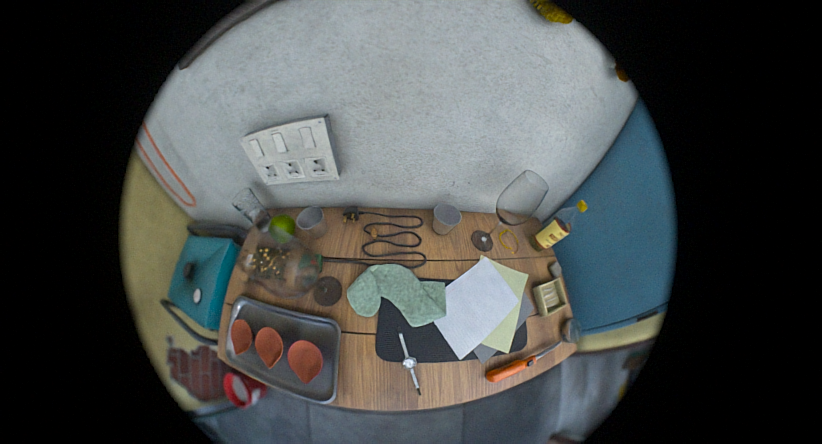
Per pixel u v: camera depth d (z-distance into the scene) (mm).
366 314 286
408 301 302
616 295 158
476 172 336
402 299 306
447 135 264
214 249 363
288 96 179
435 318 278
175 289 234
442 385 220
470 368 237
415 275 346
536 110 183
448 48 130
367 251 373
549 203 404
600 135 154
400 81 183
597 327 193
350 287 306
